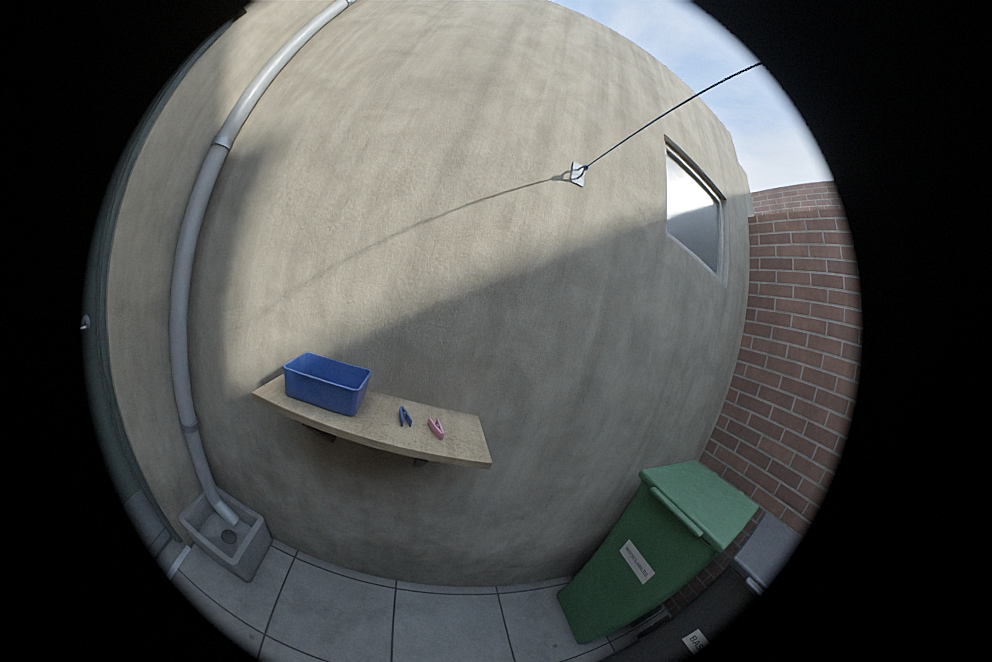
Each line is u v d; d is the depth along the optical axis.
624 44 0.470
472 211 0.542
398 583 0.681
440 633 0.446
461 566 0.711
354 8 0.309
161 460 0.247
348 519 0.619
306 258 0.506
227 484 0.544
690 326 0.675
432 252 0.545
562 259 0.582
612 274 0.605
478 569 0.726
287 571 0.476
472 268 0.560
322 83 0.412
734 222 0.666
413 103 0.475
